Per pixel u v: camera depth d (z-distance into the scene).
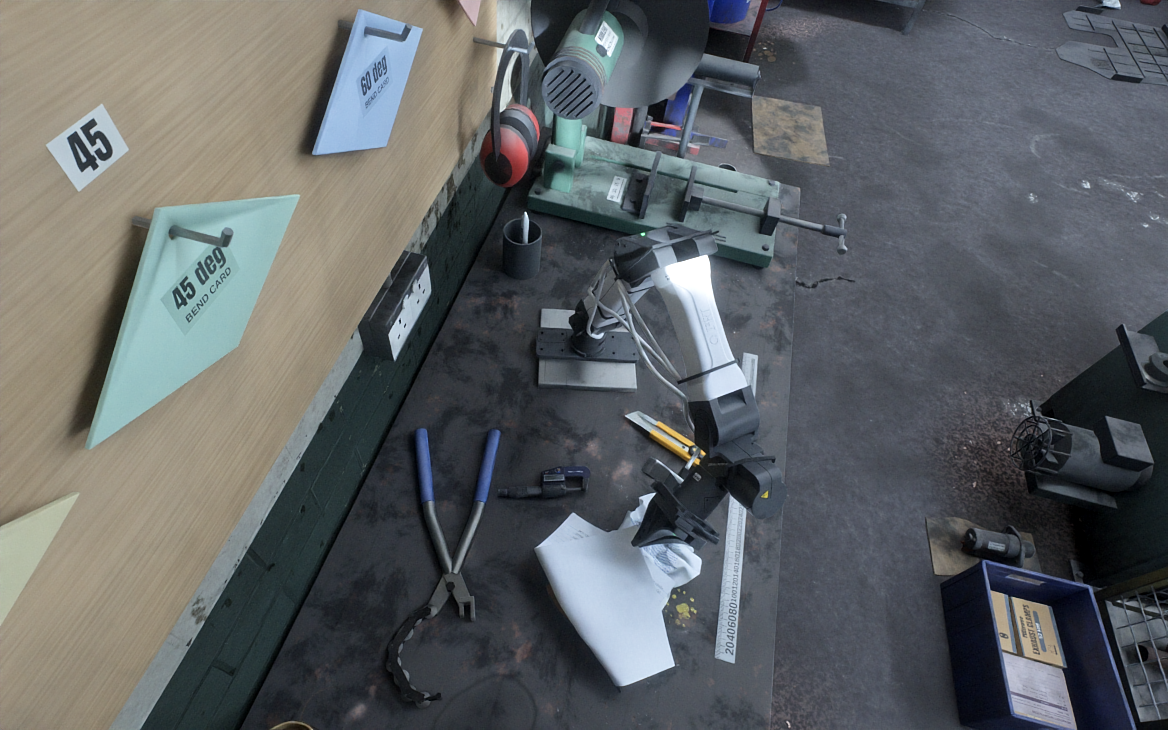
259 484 0.597
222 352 0.452
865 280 2.773
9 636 0.371
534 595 0.959
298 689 0.855
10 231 0.309
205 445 0.500
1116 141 3.667
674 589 0.986
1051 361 2.600
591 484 1.077
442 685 0.875
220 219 0.414
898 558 2.023
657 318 1.312
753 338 1.307
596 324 1.071
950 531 2.092
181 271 0.392
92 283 0.360
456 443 1.096
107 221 0.359
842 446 2.252
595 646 0.876
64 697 0.426
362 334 0.893
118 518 0.428
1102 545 1.985
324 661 0.877
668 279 0.798
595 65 1.083
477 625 0.926
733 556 1.026
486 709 0.863
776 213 1.387
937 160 3.384
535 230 1.310
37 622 0.387
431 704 0.860
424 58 0.713
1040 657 1.795
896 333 2.604
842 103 3.629
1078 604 1.816
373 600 0.931
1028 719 1.573
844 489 2.150
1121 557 1.910
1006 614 1.857
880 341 2.569
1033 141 3.589
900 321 2.647
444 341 1.222
